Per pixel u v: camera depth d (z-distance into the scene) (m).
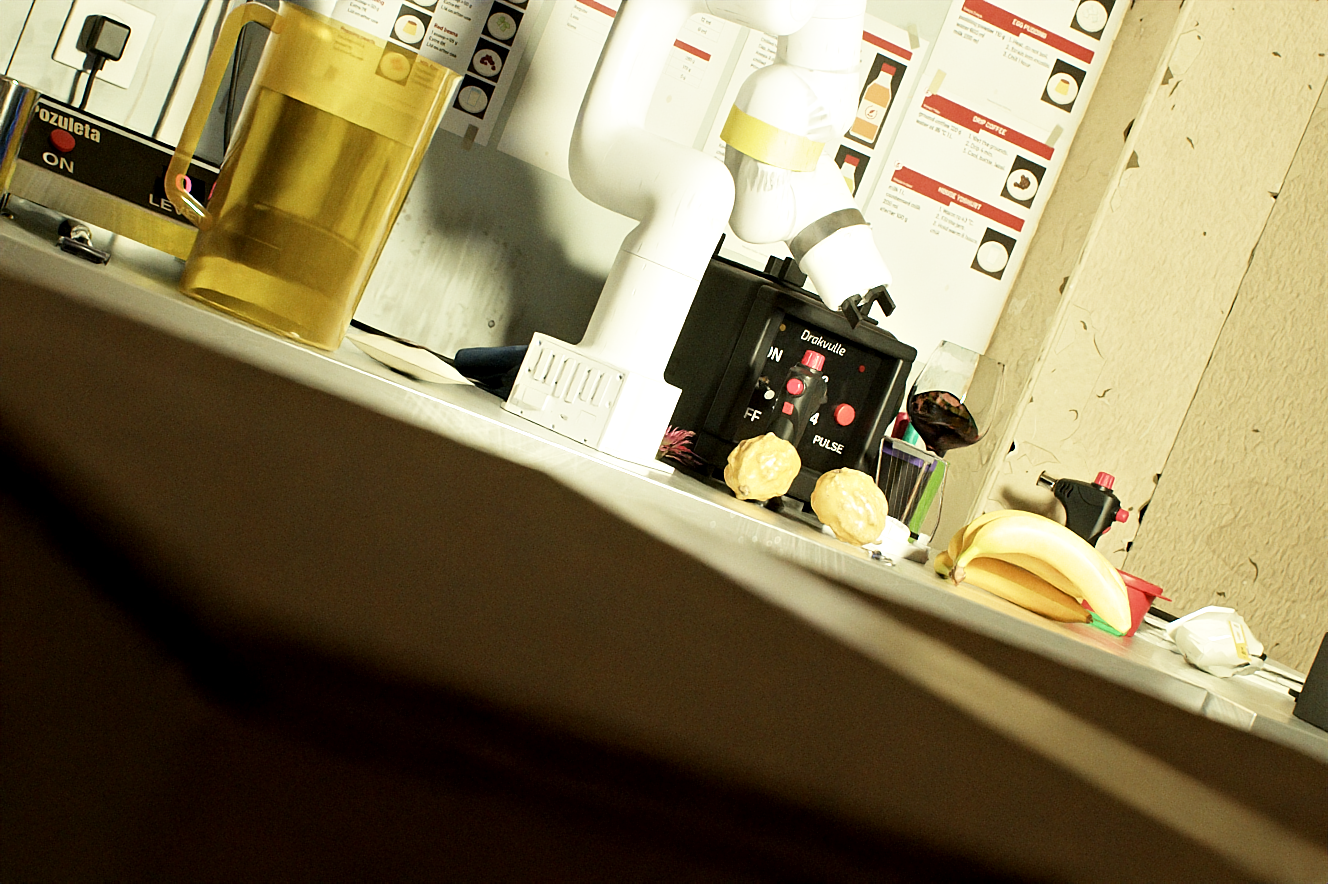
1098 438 3.614
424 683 0.326
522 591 0.435
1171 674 2.888
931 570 3.001
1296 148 3.640
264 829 0.319
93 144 2.624
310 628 0.320
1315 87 3.632
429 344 3.388
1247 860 0.469
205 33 3.210
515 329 3.424
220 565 0.339
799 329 3.070
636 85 2.824
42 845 0.340
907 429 3.384
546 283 3.427
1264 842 0.509
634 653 0.415
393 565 0.404
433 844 0.328
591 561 0.524
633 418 2.723
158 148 2.669
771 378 3.067
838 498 2.824
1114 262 3.574
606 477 2.604
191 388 0.544
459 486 0.566
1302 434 3.872
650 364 2.766
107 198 2.593
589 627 0.424
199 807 0.316
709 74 3.452
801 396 2.902
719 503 2.664
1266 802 0.598
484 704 0.329
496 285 3.405
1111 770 0.526
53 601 0.364
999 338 3.652
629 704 0.362
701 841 0.342
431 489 0.537
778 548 2.682
